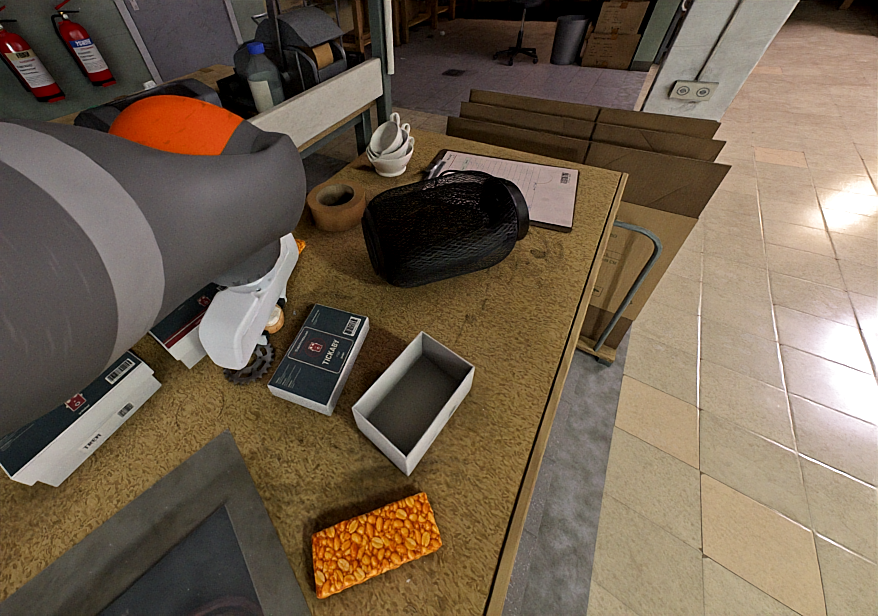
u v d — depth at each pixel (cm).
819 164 204.1
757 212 179.1
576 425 112.7
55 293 12.6
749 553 90.7
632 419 113.0
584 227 65.8
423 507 35.3
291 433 42.8
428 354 47.4
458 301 55.5
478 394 44.5
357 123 109.5
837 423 110.1
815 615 83.5
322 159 254.1
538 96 308.6
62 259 13.1
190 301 51.6
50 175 14.4
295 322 54.9
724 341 130.3
